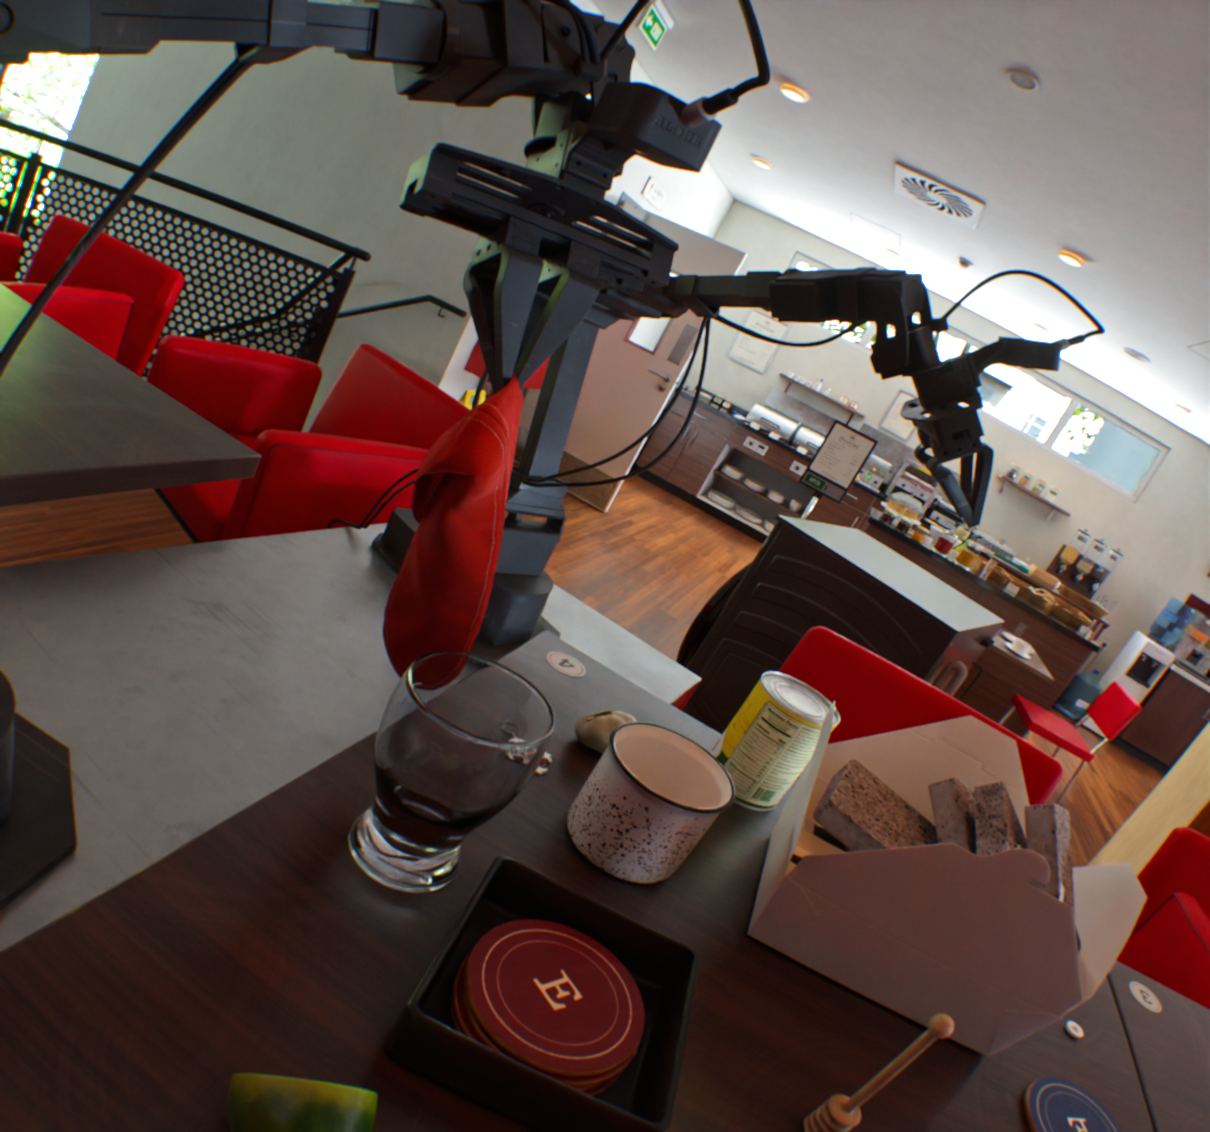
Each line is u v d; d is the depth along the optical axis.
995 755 0.574
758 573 2.414
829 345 6.836
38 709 0.480
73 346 0.889
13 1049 0.224
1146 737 5.975
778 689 0.647
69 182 5.079
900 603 2.142
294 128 4.363
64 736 0.473
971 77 2.401
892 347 0.611
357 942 0.356
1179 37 1.524
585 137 0.352
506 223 0.373
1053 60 1.995
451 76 0.354
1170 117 1.915
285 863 0.379
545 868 0.469
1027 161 2.852
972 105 2.621
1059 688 4.343
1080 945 0.451
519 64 0.350
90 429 0.711
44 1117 0.208
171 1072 0.251
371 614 0.827
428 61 0.325
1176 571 6.205
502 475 0.394
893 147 3.532
